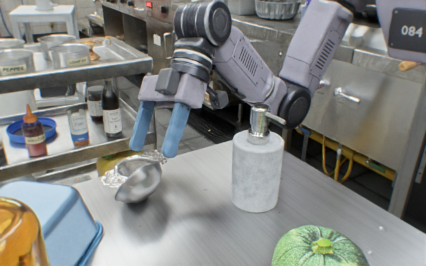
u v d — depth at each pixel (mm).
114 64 1273
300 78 797
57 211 434
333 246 382
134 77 3792
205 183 622
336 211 559
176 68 560
